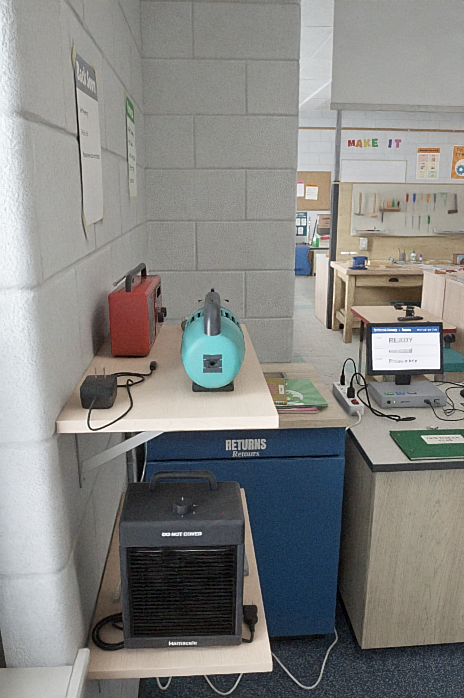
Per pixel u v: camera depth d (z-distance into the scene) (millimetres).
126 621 887
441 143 10387
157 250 2300
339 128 5898
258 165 2239
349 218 6132
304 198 10470
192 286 2349
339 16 2298
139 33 2022
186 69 2127
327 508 1760
